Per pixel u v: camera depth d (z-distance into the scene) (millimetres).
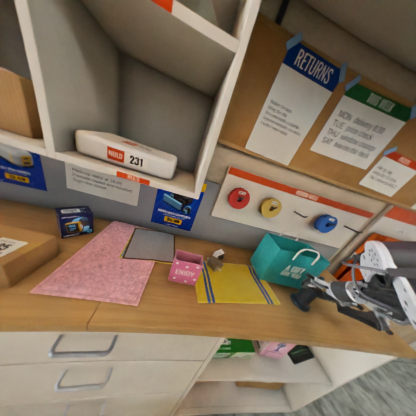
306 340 465
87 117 347
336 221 695
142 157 329
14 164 526
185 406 788
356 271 858
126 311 371
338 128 558
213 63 294
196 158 561
